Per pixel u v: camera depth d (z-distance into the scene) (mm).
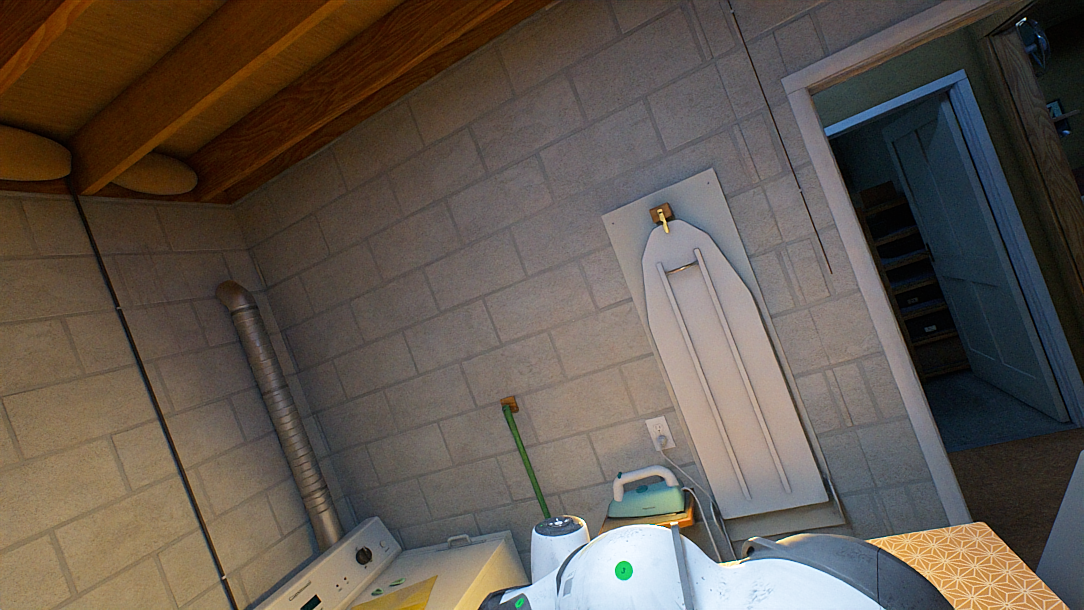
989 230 2749
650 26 1525
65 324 1531
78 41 1313
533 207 1730
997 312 3031
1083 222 2410
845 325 1456
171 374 1751
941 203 3185
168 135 1550
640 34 1538
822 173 1411
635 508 1596
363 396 2101
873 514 1500
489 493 1952
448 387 1951
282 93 1843
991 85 2562
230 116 1887
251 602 1732
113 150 1600
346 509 2206
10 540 1275
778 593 270
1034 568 1947
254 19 1342
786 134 1441
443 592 1622
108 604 1400
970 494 2484
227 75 1400
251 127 1915
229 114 1873
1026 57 2407
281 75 1764
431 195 1859
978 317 3309
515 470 1898
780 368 1468
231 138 1956
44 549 1324
